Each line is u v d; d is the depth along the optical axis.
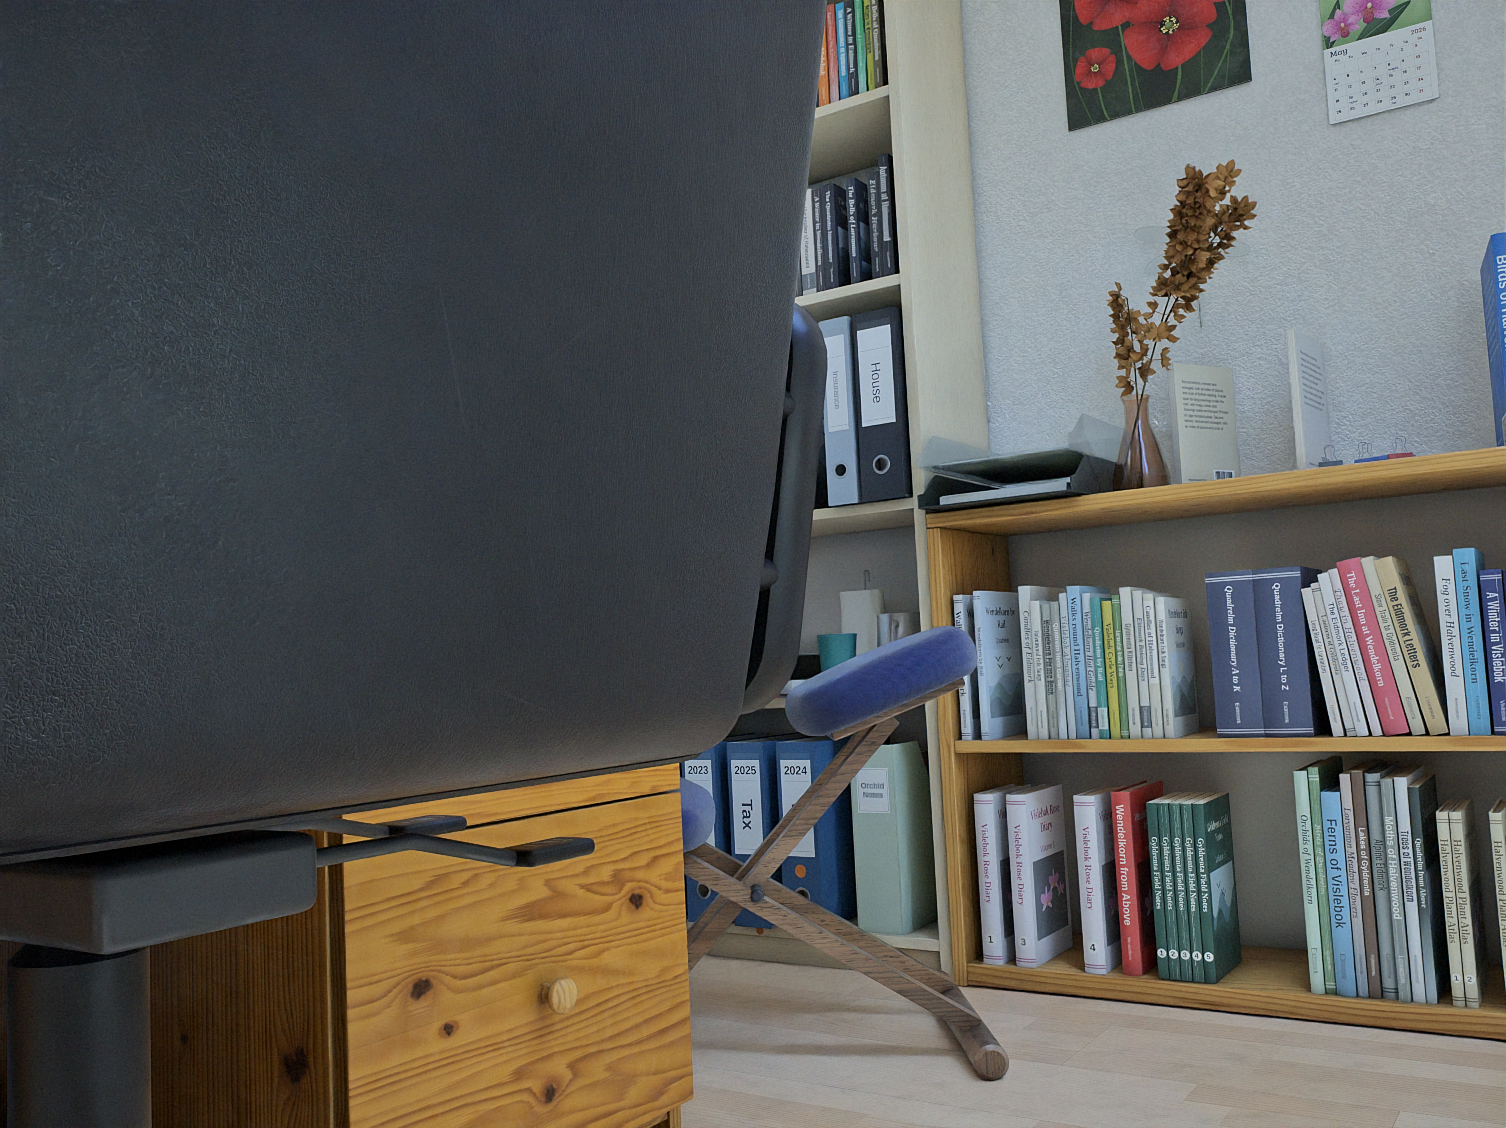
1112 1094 1.511
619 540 0.564
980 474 2.191
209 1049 1.134
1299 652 1.793
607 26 0.523
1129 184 2.248
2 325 0.351
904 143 2.167
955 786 2.056
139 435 0.382
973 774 2.115
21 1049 0.603
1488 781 1.890
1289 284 2.095
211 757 0.411
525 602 0.517
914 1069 1.638
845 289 2.220
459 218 0.469
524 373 0.504
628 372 0.557
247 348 0.406
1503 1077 1.504
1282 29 2.117
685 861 1.677
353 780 0.463
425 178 0.455
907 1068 1.644
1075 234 2.299
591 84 0.518
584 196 0.522
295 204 0.415
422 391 0.463
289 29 0.407
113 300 0.373
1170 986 1.858
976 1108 1.487
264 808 0.444
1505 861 1.651
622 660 0.576
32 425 0.359
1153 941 1.962
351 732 0.453
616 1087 1.299
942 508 2.069
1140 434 2.050
